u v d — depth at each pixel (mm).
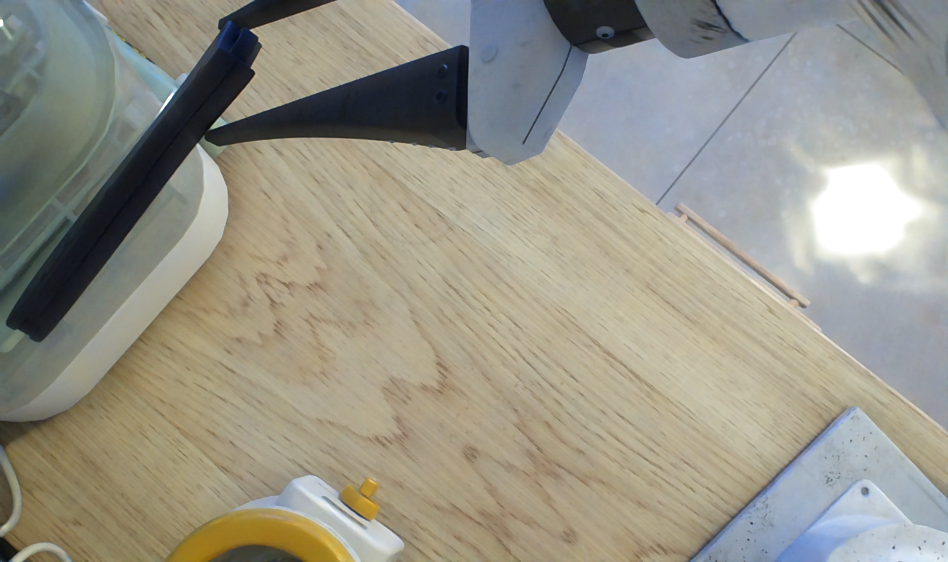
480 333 699
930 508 659
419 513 677
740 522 659
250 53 384
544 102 307
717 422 686
